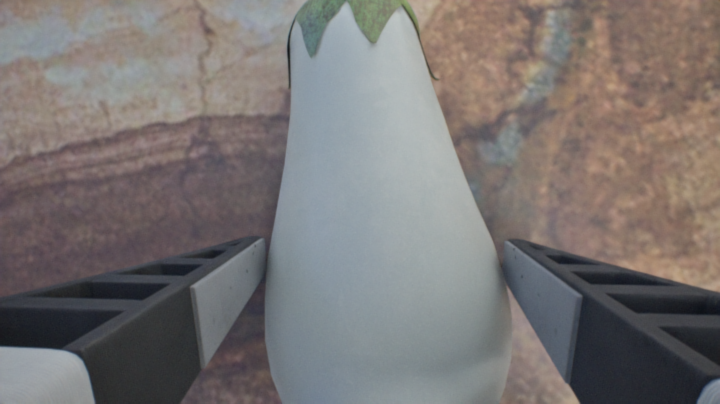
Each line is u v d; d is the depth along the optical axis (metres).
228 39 0.171
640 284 0.073
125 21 0.175
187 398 0.163
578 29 0.160
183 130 0.170
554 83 0.159
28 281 0.171
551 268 0.078
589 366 0.063
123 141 0.172
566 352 0.069
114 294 0.073
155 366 0.060
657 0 0.158
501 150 0.159
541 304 0.080
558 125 0.158
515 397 0.153
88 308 0.059
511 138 0.159
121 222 0.170
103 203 0.171
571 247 0.155
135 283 0.072
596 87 0.158
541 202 0.157
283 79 0.168
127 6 0.175
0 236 0.174
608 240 0.154
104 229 0.170
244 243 0.102
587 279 0.077
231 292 0.087
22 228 0.173
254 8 0.171
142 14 0.175
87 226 0.171
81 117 0.174
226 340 0.163
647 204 0.154
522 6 0.162
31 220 0.173
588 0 0.160
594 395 0.061
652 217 0.153
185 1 0.173
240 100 0.169
